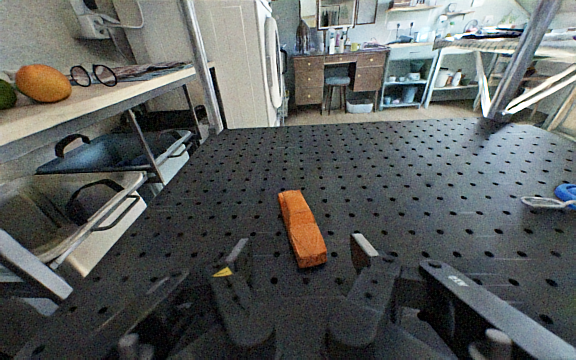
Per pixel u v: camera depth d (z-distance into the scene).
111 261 0.199
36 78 0.321
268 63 0.986
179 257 0.197
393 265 0.098
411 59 2.636
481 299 0.072
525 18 2.666
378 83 2.730
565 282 0.156
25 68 0.319
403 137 0.382
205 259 0.194
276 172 0.311
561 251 0.177
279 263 0.185
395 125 0.431
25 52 0.612
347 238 0.203
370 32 2.806
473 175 0.273
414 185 0.264
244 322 0.059
